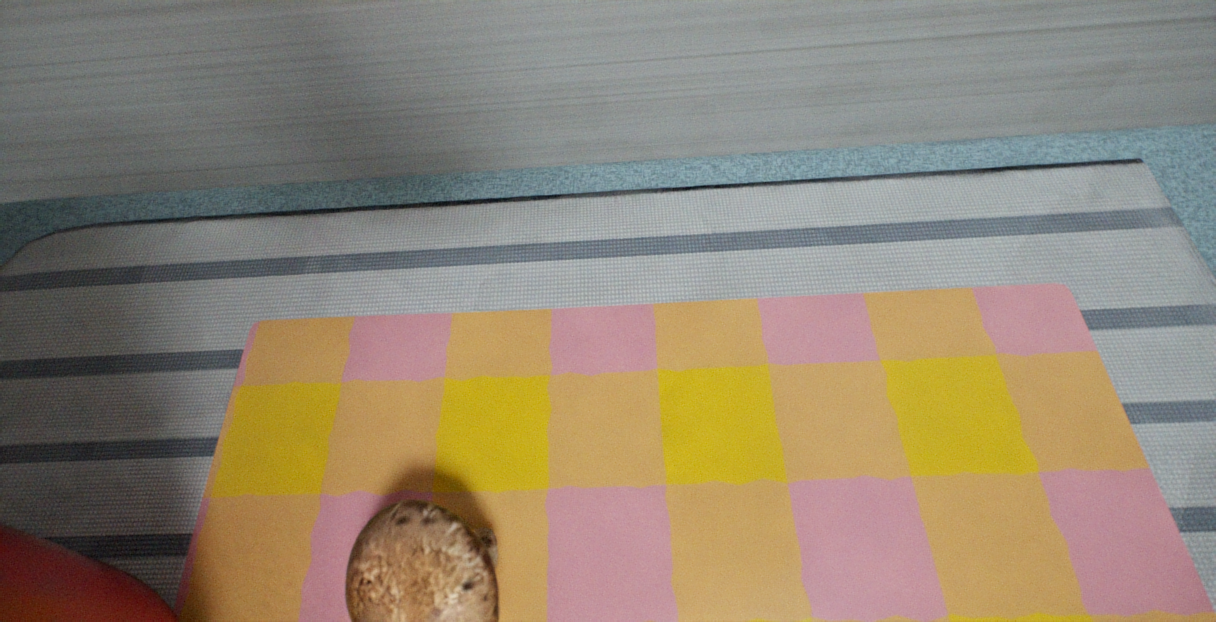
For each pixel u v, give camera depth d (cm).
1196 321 16.9
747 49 24.7
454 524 12.9
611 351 17.8
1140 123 30.1
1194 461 15.2
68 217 22.4
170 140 29.4
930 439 15.9
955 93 27.6
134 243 21.3
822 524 15.1
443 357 18.1
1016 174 19.7
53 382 18.9
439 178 21.9
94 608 12.0
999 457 15.5
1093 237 18.4
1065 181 19.4
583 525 15.6
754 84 26.7
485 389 17.5
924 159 20.5
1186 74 26.8
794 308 17.9
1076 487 15.1
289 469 16.9
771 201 20.0
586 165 21.8
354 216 21.1
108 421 18.1
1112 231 18.4
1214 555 14.2
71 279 20.8
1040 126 30.1
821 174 20.5
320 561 15.7
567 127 29.3
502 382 17.6
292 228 21.1
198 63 24.7
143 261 20.9
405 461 16.7
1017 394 16.2
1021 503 15.0
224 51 24.1
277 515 16.3
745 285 18.5
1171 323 16.9
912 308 17.6
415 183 21.8
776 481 15.7
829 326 17.6
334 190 22.0
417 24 23.1
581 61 25.1
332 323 19.0
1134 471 15.1
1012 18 23.5
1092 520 14.7
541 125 29.1
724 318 18.0
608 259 19.4
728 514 15.4
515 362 17.8
